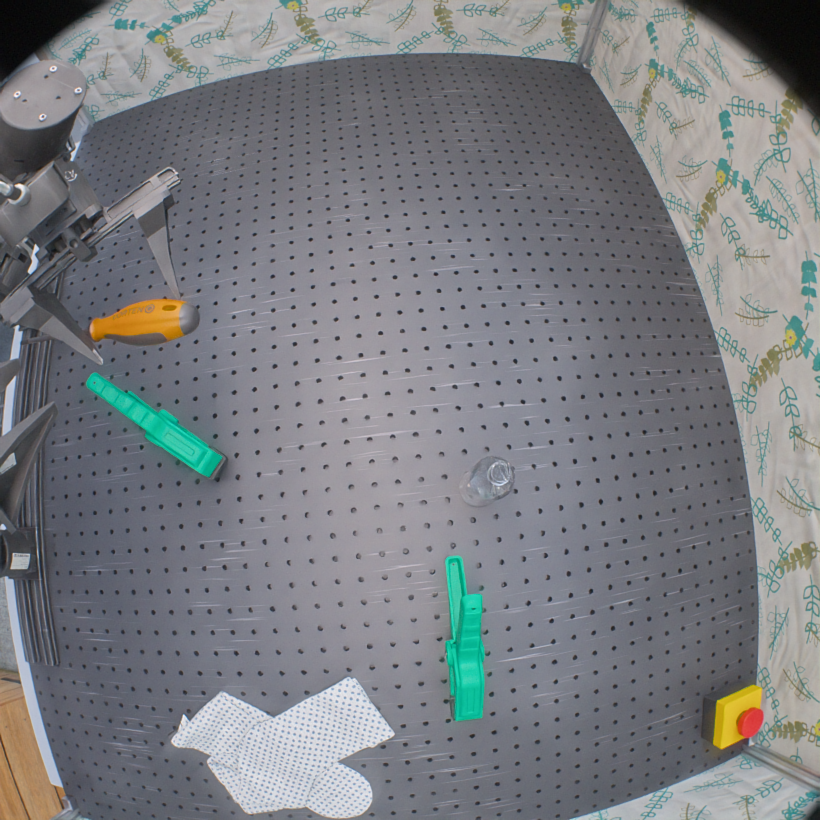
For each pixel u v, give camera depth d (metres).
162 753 0.487
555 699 0.510
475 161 0.615
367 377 0.560
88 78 0.539
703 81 0.391
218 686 0.504
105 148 0.642
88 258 0.281
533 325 0.570
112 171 0.629
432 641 0.513
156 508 0.537
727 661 0.499
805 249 0.347
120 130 0.649
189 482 0.542
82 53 0.472
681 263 0.590
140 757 0.484
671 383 0.559
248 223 0.598
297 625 0.516
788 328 0.414
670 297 0.579
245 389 0.559
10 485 0.243
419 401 0.555
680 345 0.568
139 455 0.548
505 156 0.618
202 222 0.601
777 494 0.475
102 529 0.533
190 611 0.526
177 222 0.603
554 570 0.524
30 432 0.247
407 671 0.507
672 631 0.509
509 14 0.561
